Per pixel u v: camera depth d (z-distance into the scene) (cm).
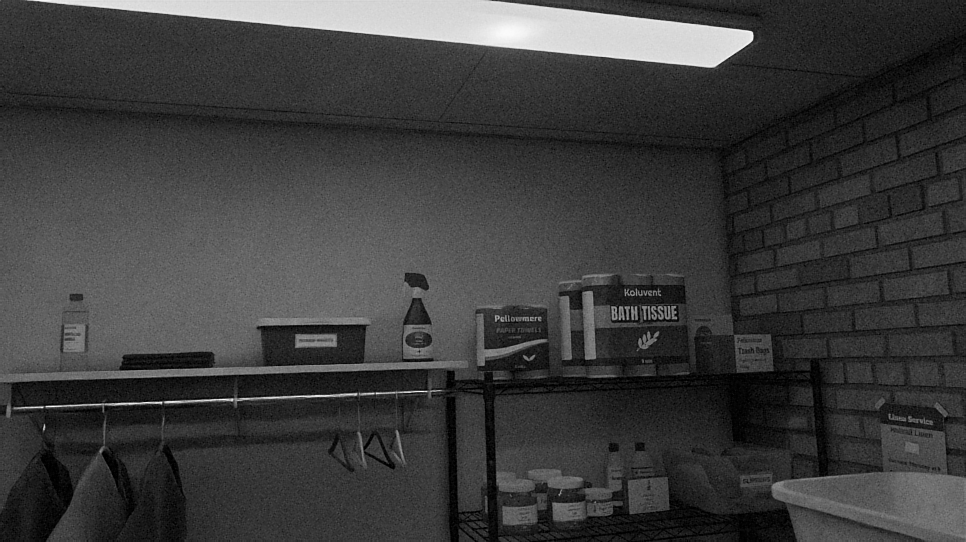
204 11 142.8
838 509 115.4
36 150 208.9
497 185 247.5
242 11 143.3
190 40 169.7
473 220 243.5
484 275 242.2
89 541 151.4
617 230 258.2
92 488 159.0
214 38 169.0
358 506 221.6
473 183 245.1
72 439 202.3
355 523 220.8
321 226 229.0
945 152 183.2
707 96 216.6
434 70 191.3
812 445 227.0
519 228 247.8
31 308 203.5
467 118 230.0
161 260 214.6
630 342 210.8
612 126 242.2
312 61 183.4
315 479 219.1
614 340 209.2
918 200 190.6
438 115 226.4
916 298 191.8
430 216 239.5
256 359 218.6
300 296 224.5
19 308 202.7
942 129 184.1
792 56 189.0
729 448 235.0
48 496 165.4
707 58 172.7
